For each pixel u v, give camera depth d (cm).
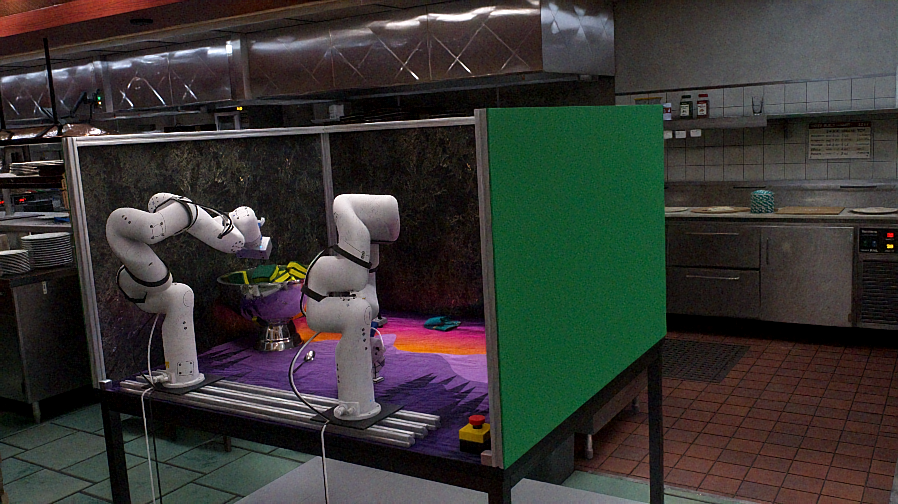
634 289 254.9
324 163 353.8
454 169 322.0
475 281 325.2
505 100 748.4
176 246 288.1
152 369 279.1
